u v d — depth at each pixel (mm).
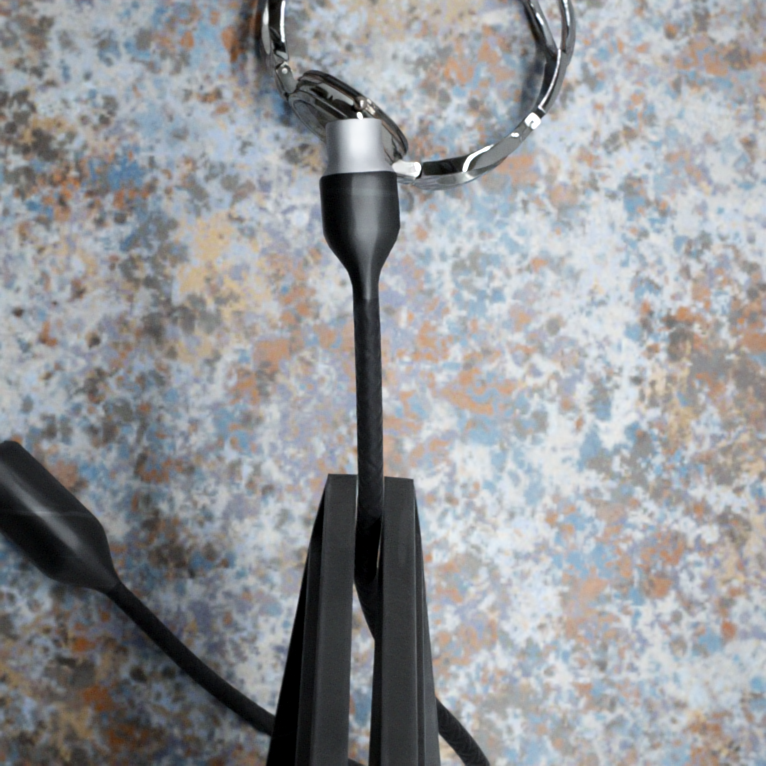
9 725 398
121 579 402
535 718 411
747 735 417
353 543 295
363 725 407
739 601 418
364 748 406
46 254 404
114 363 404
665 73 422
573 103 419
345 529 298
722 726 416
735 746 416
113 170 406
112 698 401
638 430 417
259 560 406
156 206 407
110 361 404
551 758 411
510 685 411
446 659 410
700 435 419
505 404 414
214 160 409
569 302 417
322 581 286
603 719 413
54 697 399
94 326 404
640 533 416
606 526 415
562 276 417
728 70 424
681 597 416
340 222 287
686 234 421
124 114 407
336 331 410
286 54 390
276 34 388
